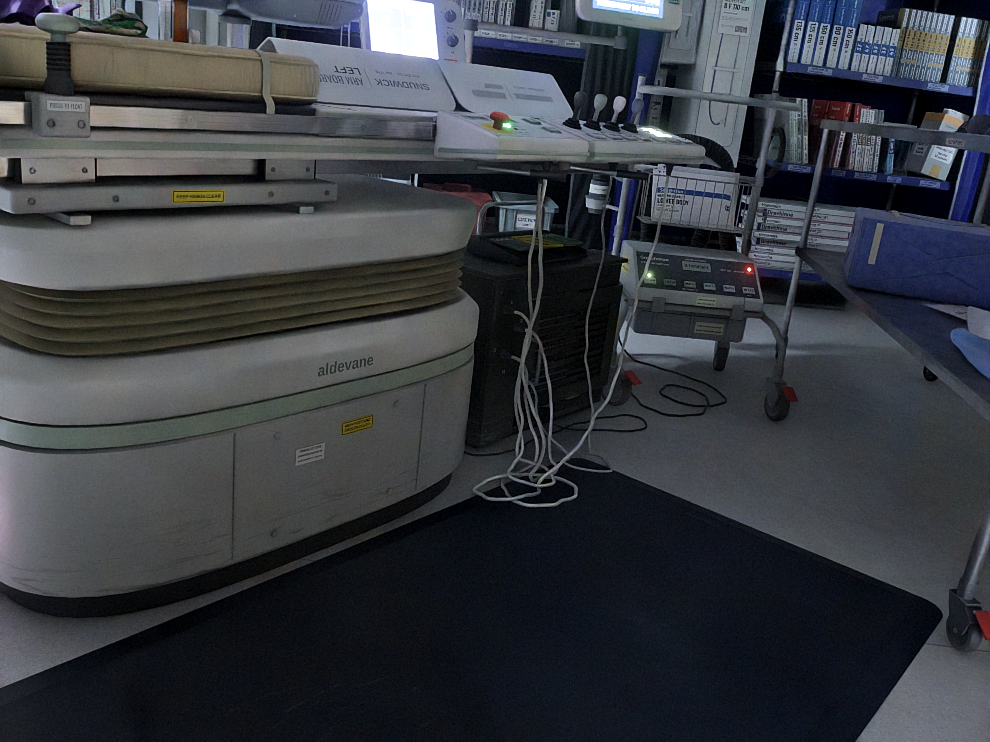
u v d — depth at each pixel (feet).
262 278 4.570
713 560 5.712
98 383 4.041
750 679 4.544
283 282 4.643
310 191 4.627
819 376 10.258
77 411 4.041
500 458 6.999
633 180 12.487
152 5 13.899
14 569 4.300
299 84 4.432
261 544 4.909
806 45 12.348
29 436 4.061
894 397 9.788
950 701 4.598
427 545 5.497
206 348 4.387
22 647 4.202
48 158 3.667
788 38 12.394
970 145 5.722
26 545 4.234
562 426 7.815
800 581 5.570
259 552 4.915
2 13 3.980
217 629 4.455
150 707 3.867
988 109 12.600
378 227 4.952
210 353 4.377
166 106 3.876
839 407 9.219
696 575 5.505
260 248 4.393
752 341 11.481
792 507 6.717
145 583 4.476
